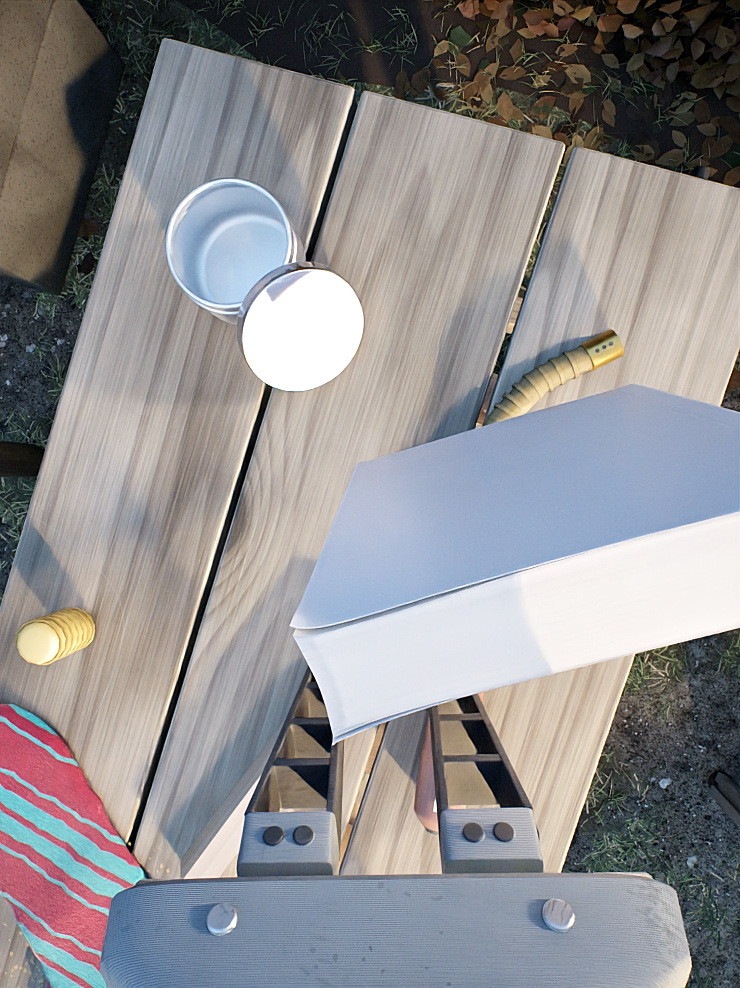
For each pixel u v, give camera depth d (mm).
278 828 157
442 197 410
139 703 438
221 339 426
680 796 1262
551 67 1246
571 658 152
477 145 407
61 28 1132
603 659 152
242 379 426
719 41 1084
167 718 444
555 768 413
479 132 407
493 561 157
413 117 411
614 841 1276
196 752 435
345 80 1281
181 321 429
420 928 131
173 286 428
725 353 396
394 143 412
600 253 402
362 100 414
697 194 395
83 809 436
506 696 414
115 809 442
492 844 151
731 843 1255
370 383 418
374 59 1280
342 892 138
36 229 1224
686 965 129
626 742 1269
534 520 175
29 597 444
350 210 416
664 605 148
